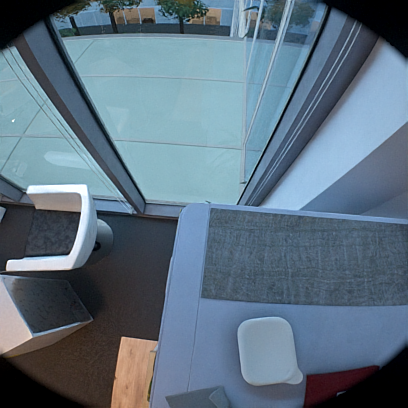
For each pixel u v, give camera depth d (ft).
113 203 7.487
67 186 5.520
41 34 2.019
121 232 7.291
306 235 1.731
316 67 2.137
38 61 2.144
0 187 6.601
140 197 6.852
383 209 2.724
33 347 4.445
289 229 1.752
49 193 5.496
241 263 1.632
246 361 1.214
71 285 6.512
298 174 3.411
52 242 5.717
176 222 7.465
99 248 7.008
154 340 5.895
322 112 2.576
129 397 5.162
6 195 6.886
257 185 4.595
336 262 1.636
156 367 1.356
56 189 5.502
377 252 1.668
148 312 6.231
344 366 1.307
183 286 1.563
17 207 7.639
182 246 1.690
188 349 1.380
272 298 1.524
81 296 6.378
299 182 3.340
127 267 6.795
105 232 7.247
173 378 1.296
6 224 7.340
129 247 7.074
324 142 2.670
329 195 2.694
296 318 1.467
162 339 1.407
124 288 6.518
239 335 1.282
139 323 6.091
